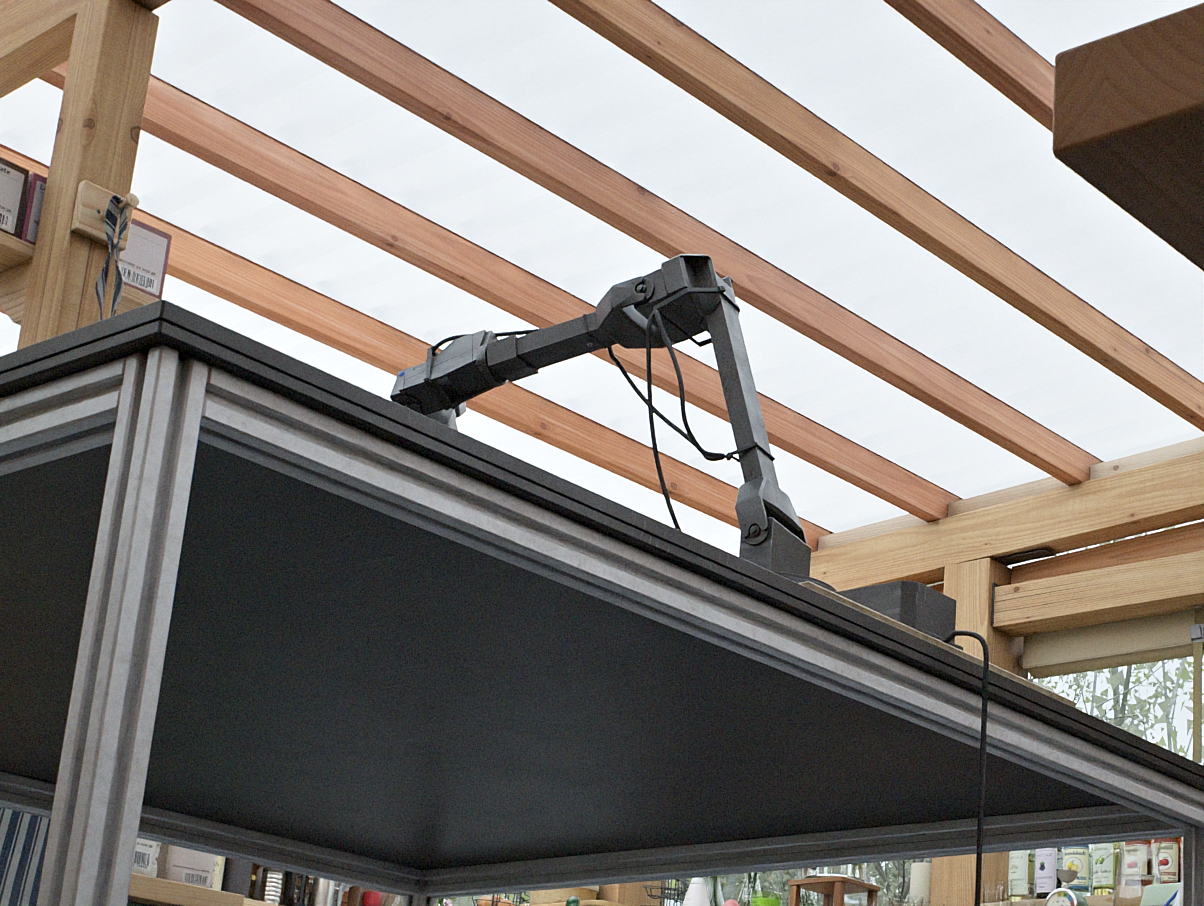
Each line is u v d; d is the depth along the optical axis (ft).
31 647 6.387
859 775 7.442
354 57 12.389
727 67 12.732
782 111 13.100
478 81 13.105
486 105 13.184
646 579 5.257
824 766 7.339
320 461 4.449
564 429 17.551
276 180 13.686
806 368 16.959
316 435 4.482
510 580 5.514
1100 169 2.375
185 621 6.034
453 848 9.173
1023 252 15.195
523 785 7.884
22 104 13.417
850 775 7.450
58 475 4.929
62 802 3.955
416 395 7.468
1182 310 16.067
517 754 7.406
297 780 8.005
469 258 14.932
